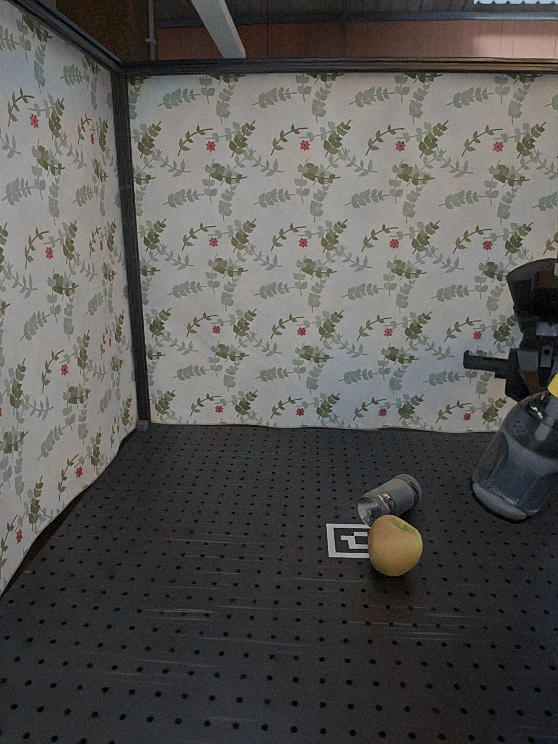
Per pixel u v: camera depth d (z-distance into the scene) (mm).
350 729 428
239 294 984
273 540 686
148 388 1039
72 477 776
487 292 944
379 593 588
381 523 610
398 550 582
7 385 605
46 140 669
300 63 832
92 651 505
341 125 881
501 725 429
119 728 426
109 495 793
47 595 580
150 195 935
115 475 854
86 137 776
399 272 954
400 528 618
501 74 835
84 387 796
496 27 8867
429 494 800
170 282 977
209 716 439
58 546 668
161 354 1023
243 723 433
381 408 1036
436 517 738
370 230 927
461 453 938
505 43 8928
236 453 936
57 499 735
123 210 918
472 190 894
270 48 9353
